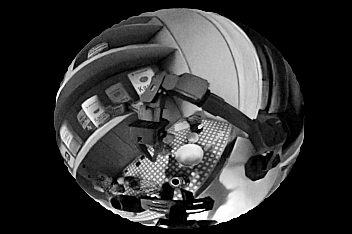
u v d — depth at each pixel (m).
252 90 0.246
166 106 0.622
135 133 0.082
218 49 0.205
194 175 0.264
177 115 0.737
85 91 0.156
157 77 0.123
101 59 0.080
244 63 0.178
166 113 0.633
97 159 0.229
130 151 0.433
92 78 0.133
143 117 0.139
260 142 0.082
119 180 0.227
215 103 0.106
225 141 0.368
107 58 0.100
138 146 0.111
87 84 0.131
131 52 0.158
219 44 0.175
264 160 0.157
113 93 0.245
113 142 0.340
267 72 0.617
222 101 0.115
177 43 0.253
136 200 0.113
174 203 0.057
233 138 0.553
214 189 0.222
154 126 0.100
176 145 0.478
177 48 0.273
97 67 0.101
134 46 0.131
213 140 0.409
